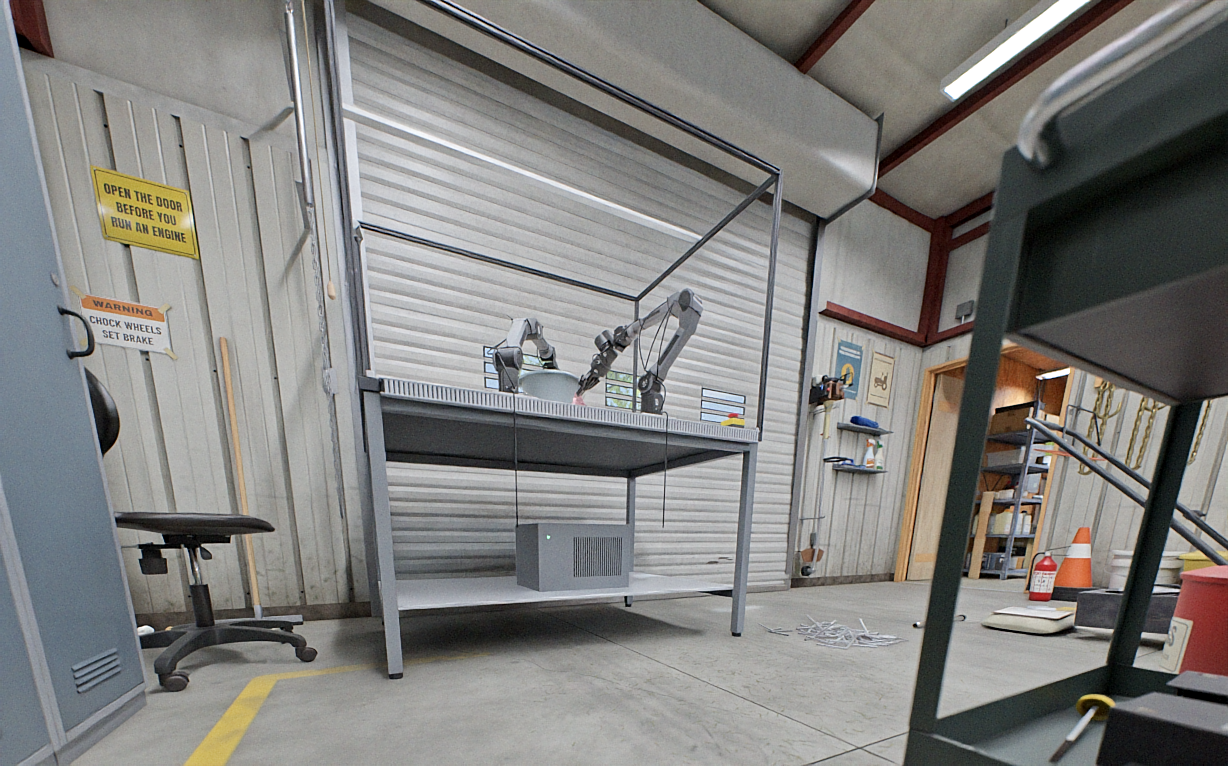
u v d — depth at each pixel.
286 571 2.224
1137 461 2.876
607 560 1.846
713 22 2.246
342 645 1.792
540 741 0.957
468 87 2.178
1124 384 0.649
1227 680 0.696
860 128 2.777
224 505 2.069
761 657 1.633
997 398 4.766
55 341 0.913
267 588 2.202
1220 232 0.367
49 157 1.658
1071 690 0.798
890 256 3.689
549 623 2.261
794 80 2.510
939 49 2.473
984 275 0.467
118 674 1.024
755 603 2.970
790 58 2.558
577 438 1.767
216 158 1.851
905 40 2.434
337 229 2.063
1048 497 3.407
